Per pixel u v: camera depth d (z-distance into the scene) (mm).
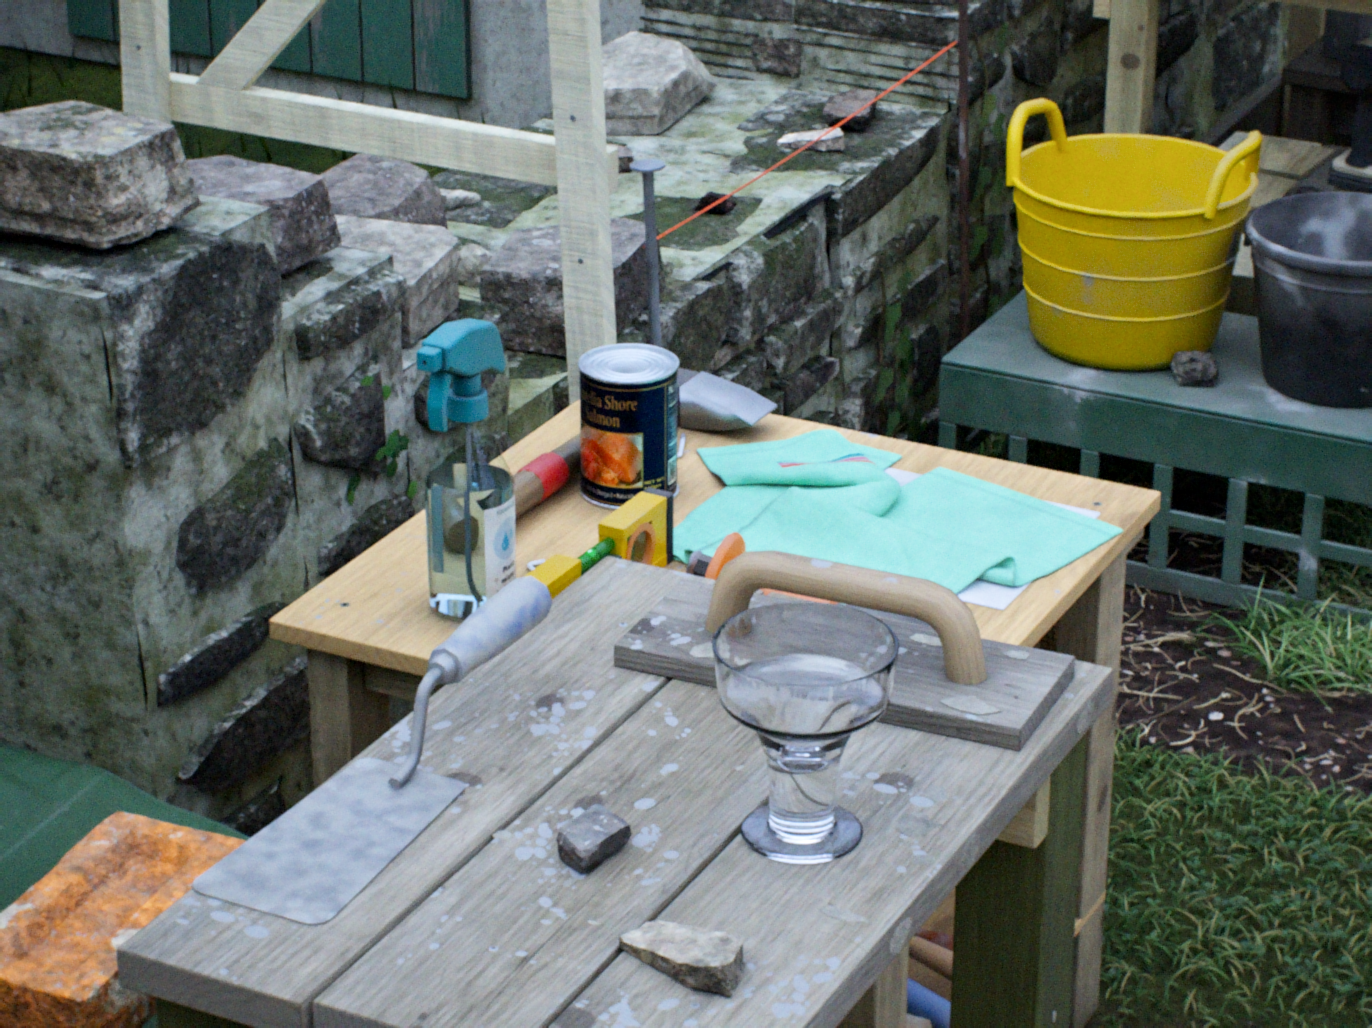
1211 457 3773
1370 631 3714
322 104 3249
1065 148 3956
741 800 2015
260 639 2841
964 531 2784
